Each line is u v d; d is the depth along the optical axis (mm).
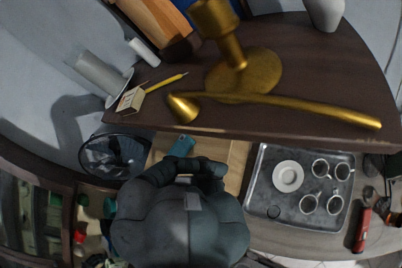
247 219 406
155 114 151
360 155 258
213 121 105
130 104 168
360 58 50
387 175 137
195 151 412
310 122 66
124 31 225
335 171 272
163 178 167
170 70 180
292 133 70
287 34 101
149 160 504
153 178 152
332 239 206
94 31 221
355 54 54
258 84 88
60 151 542
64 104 553
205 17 60
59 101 521
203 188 230
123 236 82
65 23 174
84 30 214
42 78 392
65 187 378
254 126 86
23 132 315
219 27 65
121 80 240
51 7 101
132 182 117
